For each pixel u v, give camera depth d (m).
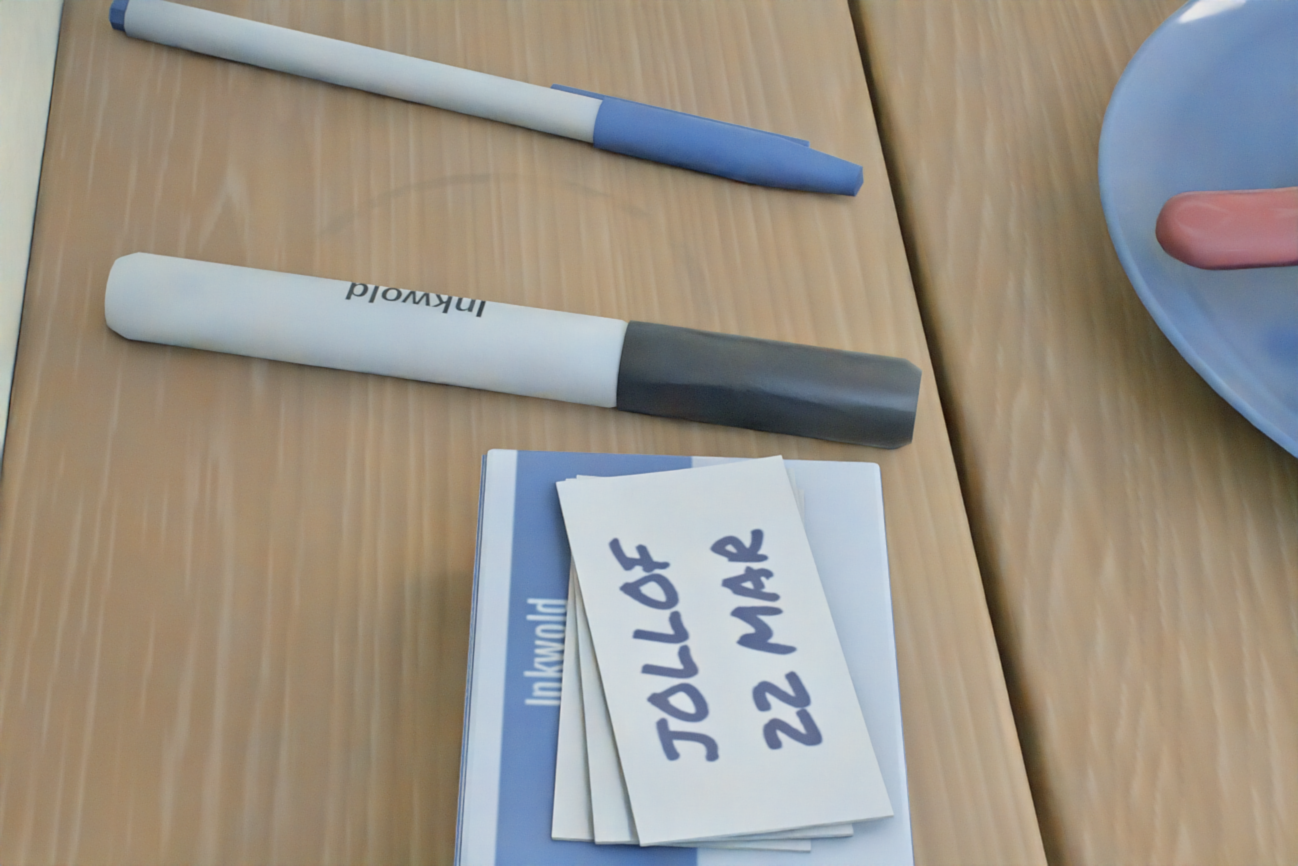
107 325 0.485
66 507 0.451
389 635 0.434
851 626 0.409
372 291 0.472
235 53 0.539
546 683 0.398
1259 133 0.529
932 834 0.410
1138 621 0.444
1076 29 0.567
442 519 0.453
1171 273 0.486
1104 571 0.452
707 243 0.510
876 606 0.412
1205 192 0.486
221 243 0.503
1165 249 0.481
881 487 0.432
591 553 0.413
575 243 0.508
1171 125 0.521
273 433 0.467
